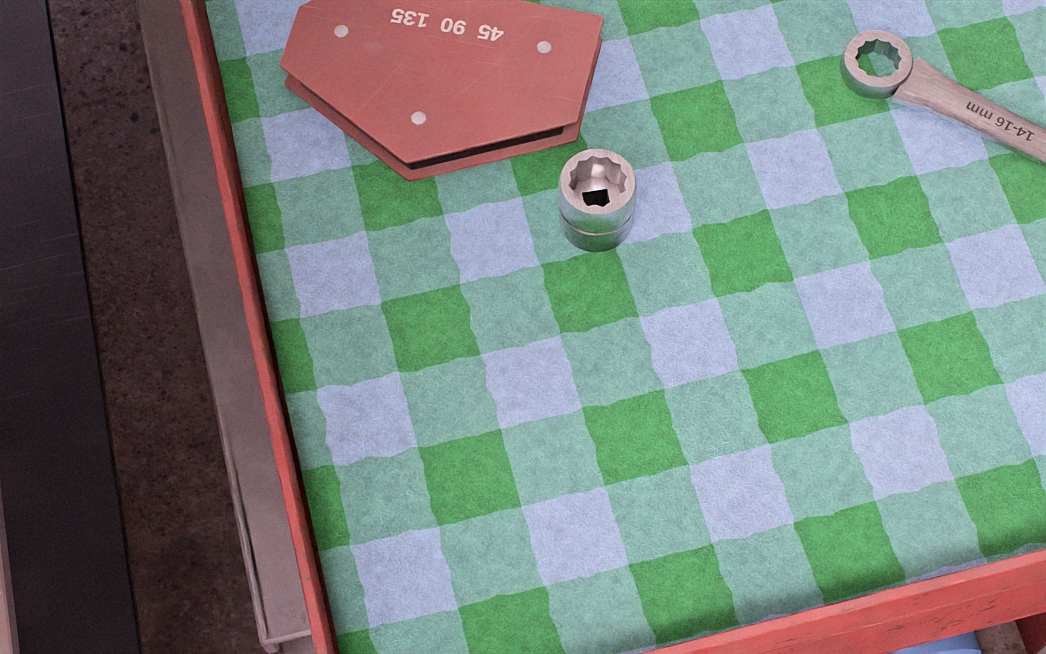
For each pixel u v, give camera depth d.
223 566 1.528
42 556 1.287
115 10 1.773
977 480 0.602
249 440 0.628
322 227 0.647
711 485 0.602
